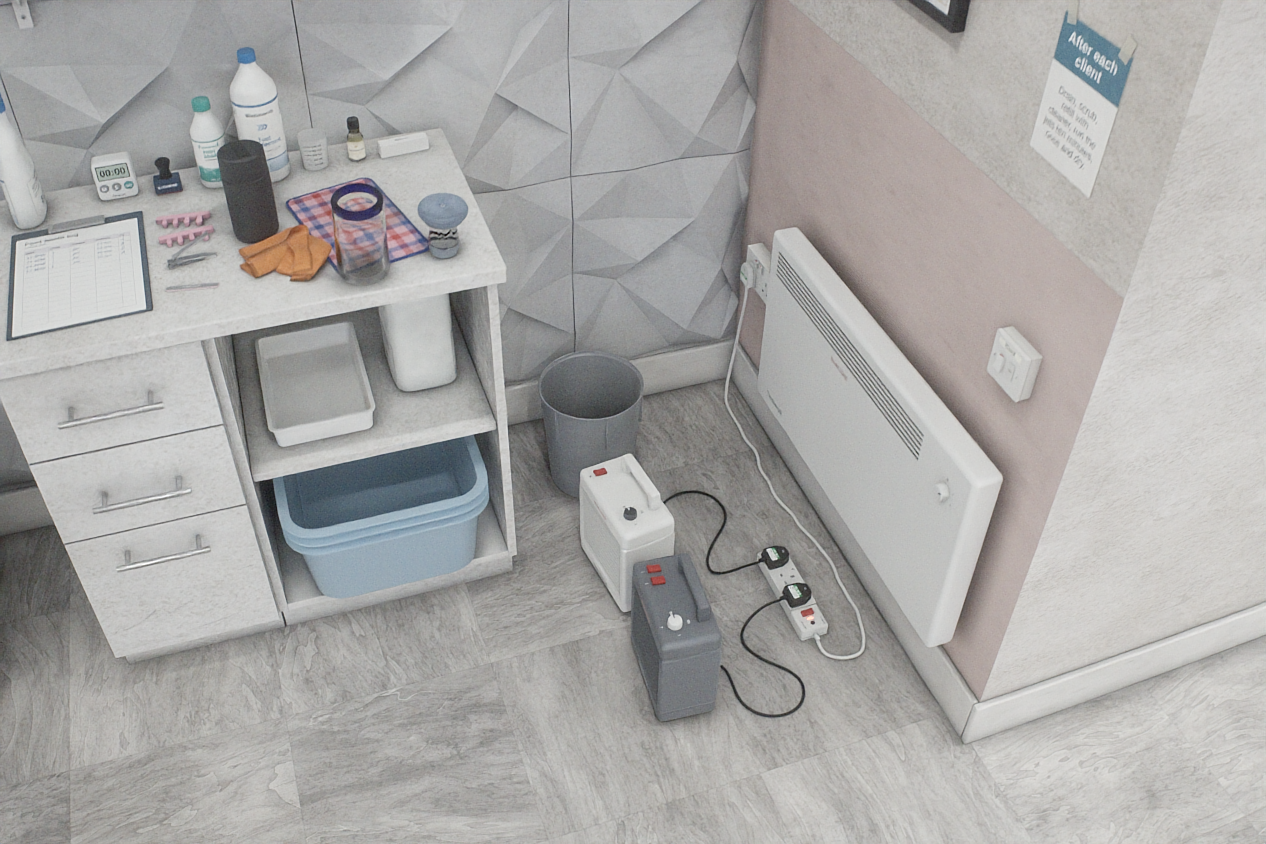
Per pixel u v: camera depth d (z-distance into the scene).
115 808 2.085
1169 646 2.290
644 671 2.309
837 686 2.338
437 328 2.203
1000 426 1.923
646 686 2.330
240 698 2.281
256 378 2.304
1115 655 2.260
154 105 2.138
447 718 2.262
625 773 2.178
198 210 2.065
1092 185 1.577
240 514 2.103
